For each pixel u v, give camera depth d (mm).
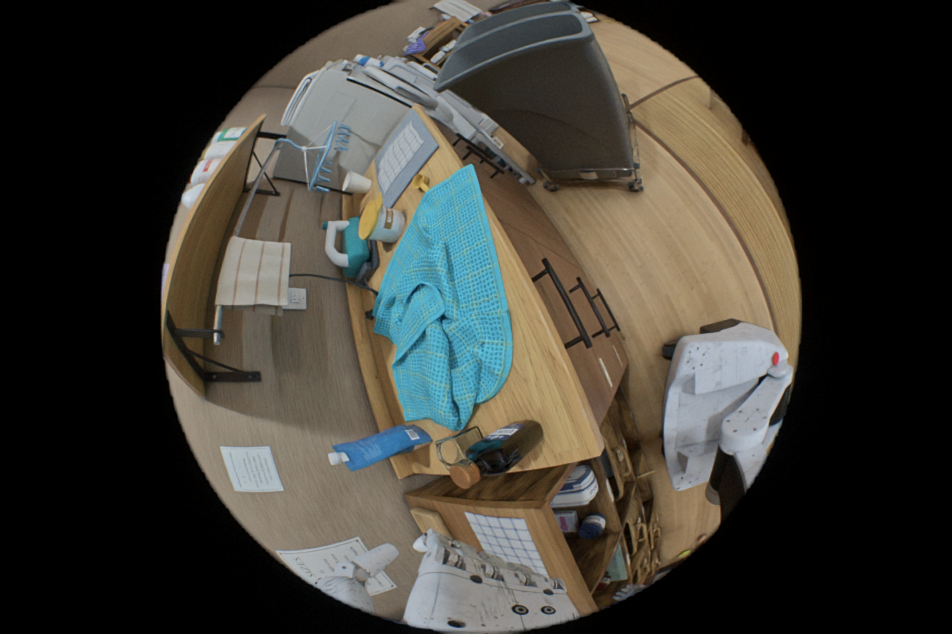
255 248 272
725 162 483
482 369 362
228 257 220
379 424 520
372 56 949
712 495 188
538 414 303
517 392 326
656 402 808
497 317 337
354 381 554
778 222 281
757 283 472
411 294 446
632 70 669
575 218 1085
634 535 396
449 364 410
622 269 943
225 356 298
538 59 311
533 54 296
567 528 418
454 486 449
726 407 409
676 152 681
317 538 235
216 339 173
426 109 692
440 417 358
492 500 320
